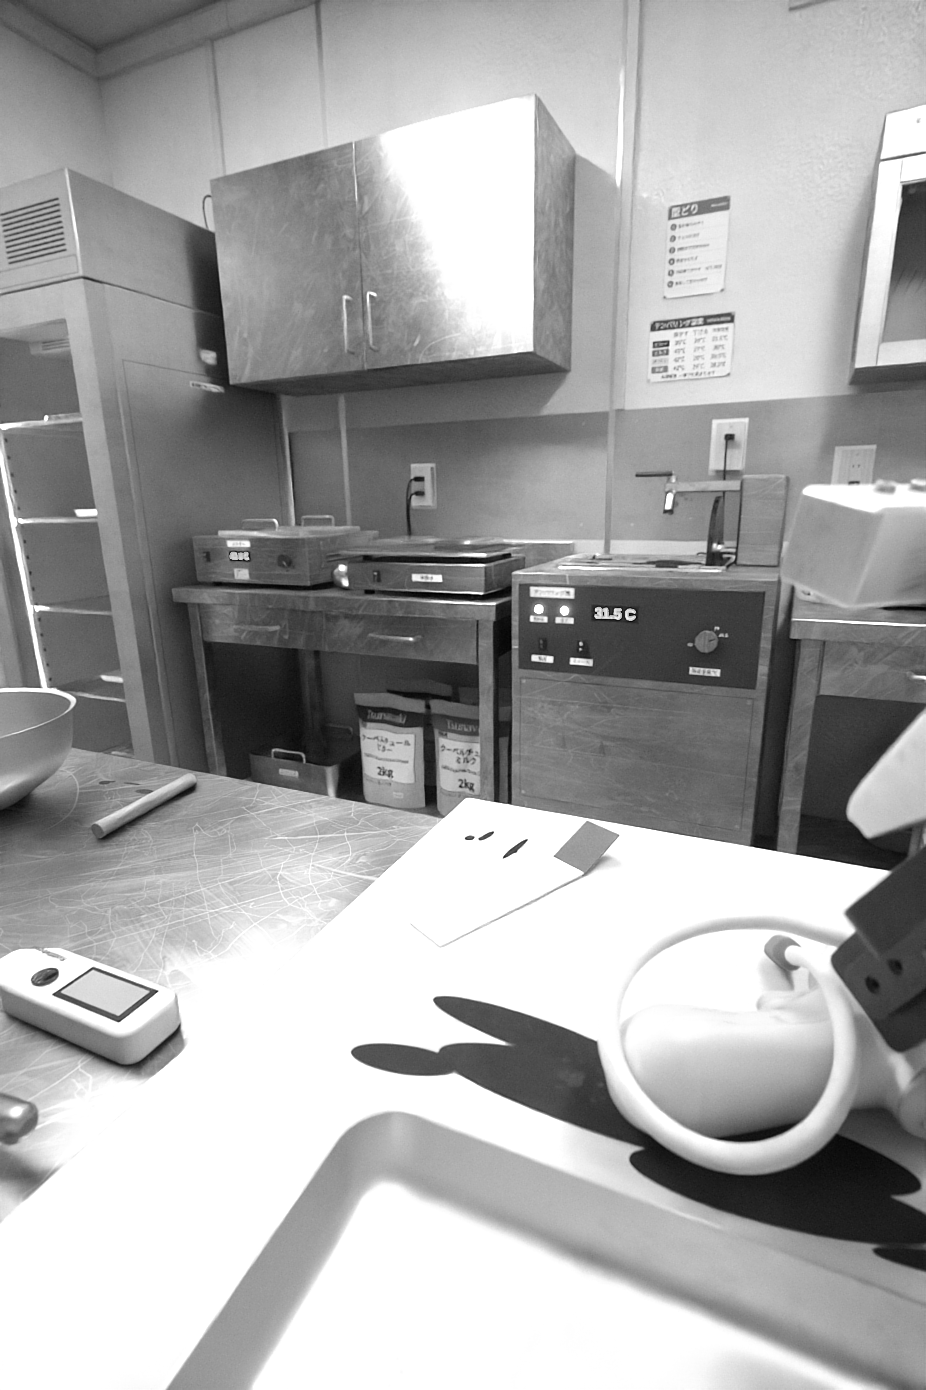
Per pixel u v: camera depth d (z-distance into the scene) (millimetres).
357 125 2057
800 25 1585
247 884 445
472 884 384
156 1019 309
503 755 1929
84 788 601
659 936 245
